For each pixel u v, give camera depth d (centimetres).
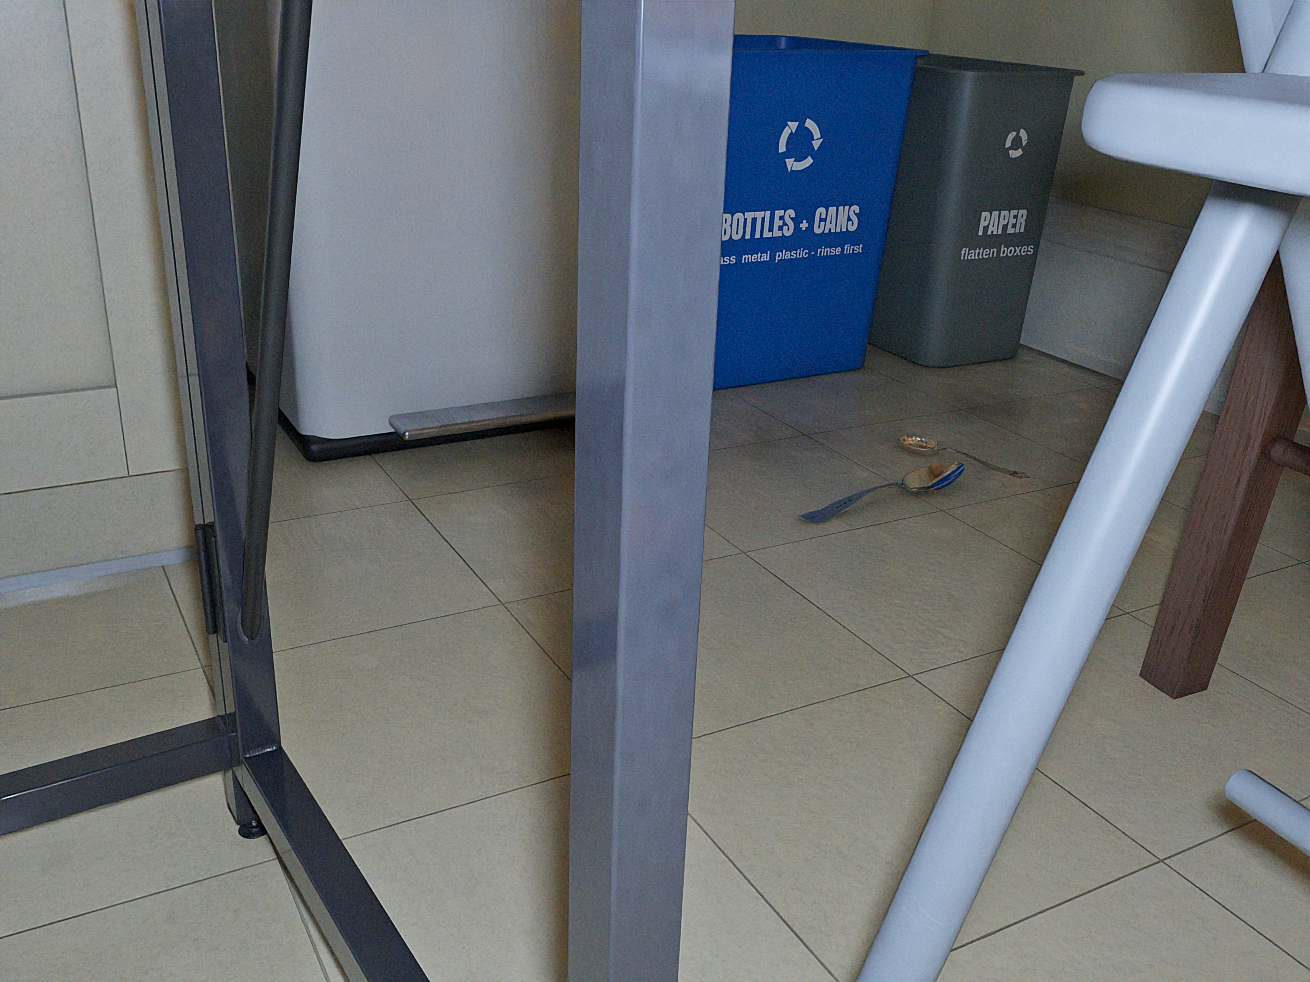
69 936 63.8
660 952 32.1
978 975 63.9
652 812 30.1
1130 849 73.9
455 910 66.7
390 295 121.9
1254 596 105.9
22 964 61.9
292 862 60.0
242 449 60.2
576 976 33.1
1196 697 90.2
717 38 23.6
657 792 30.0
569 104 123.9
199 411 59.0
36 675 86.5
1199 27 148.0
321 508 114.7
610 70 23.7
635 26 22.7
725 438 136.6
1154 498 33.7
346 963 54.5
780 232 147.0
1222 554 84.2
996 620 99.9
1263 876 72.1
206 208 55.4
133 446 91.9
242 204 132.7
